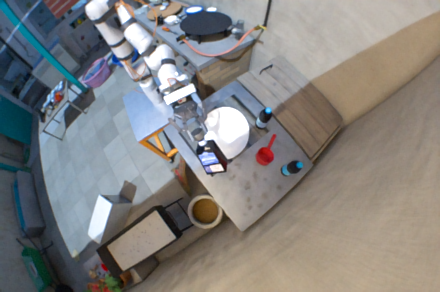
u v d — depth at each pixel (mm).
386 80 413
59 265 1219
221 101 844
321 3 429
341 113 827
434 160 88
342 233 225
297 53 824
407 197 125
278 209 664
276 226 517
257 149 772
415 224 80
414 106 209
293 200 617
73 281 1171
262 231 569
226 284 356
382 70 404
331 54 622
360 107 662
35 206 1353
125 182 1550
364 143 433
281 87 848
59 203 1481
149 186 1535
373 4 214
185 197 1502
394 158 220
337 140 785
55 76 1732
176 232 814
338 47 552
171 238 872
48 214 1430
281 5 620
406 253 68
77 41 1829
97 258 958
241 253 506
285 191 717
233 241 695
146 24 1149
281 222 516
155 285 685
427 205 73
